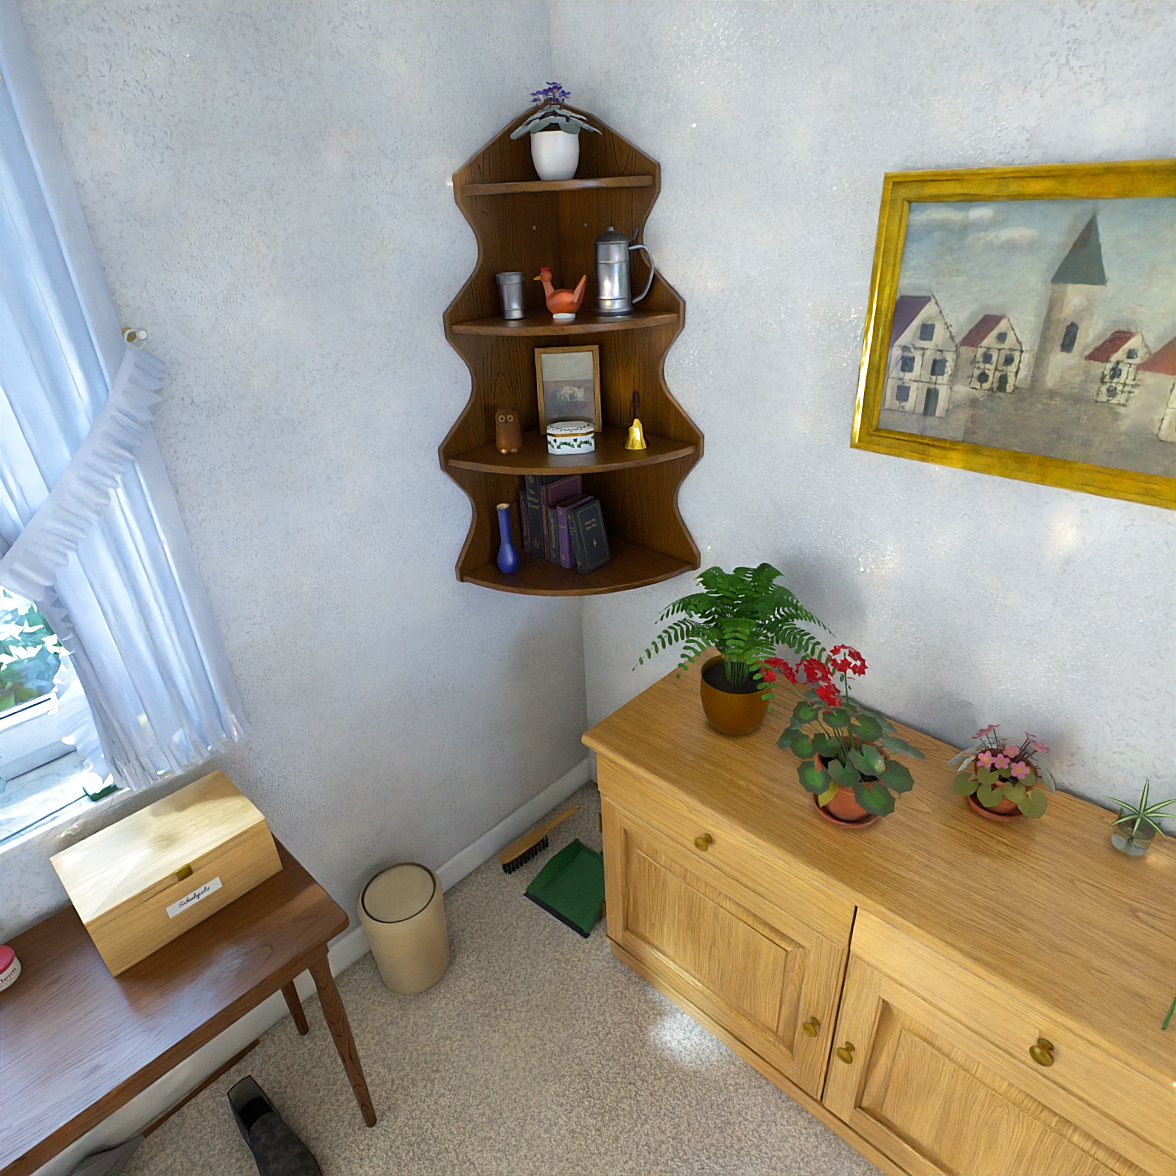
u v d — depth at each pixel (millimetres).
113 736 1317
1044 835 1318
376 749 1839
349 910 1937
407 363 1580
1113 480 1151
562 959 1967
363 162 1388
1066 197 1062
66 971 1261
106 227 1138
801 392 1497
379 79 1364
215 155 1213
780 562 1688
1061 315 1124
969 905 1201
